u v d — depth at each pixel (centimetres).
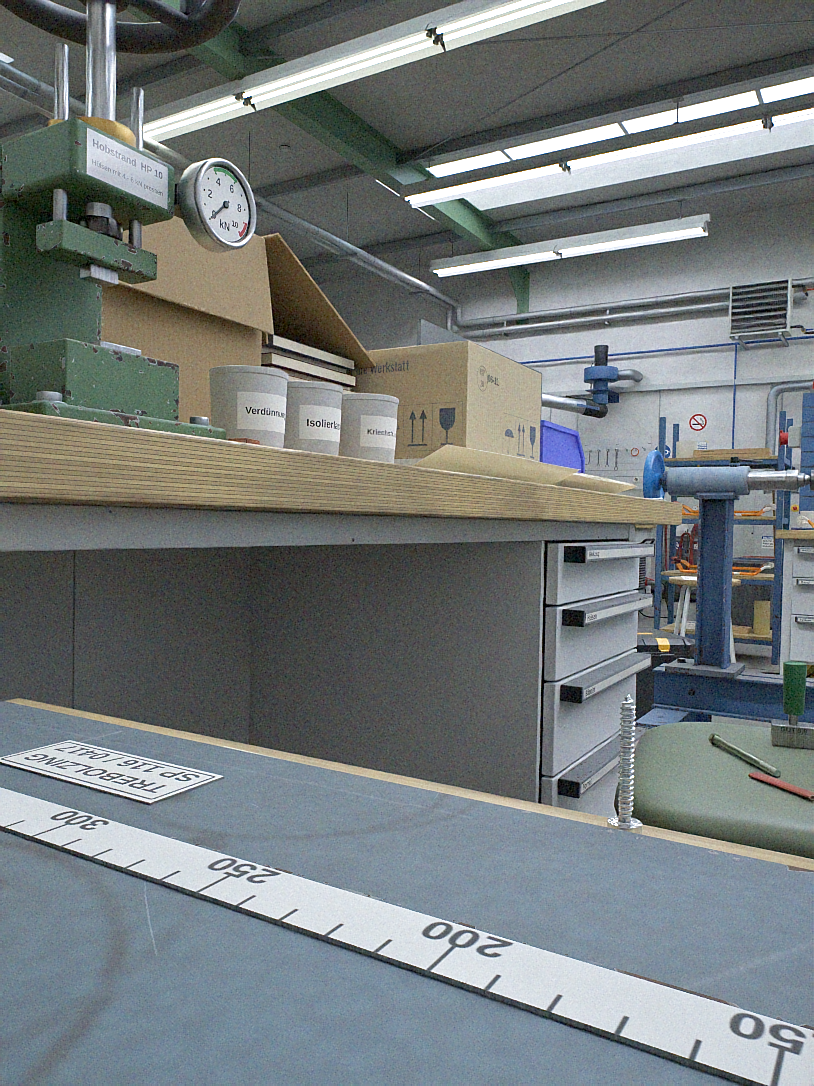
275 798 24.2
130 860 17.0
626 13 546.7
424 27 493.1
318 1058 11.0
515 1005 12.2
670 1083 10.6
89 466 48.3
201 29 64.4
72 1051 11.0
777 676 260.3
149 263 61.2
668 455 931.5
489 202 887.9
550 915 17.3
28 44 596.1
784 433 450.5
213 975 12.9
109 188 56.1
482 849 20.7
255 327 96.6
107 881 16.2
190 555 141.6
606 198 854.5
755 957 15.7
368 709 141.9
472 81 634.2
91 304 64.6
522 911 17.4
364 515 83.9
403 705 138.2
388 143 737.8
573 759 134.0
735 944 16.2
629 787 24.3
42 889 15.8
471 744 131.8
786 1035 11.5
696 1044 11.3
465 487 90.0
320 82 558.1
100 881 16.2
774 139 742.7
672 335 927.4
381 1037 11.5
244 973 13.0
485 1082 10.6
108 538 56.8
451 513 87.4
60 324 62.2
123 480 50.4
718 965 15.4
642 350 944.9
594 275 972.4
